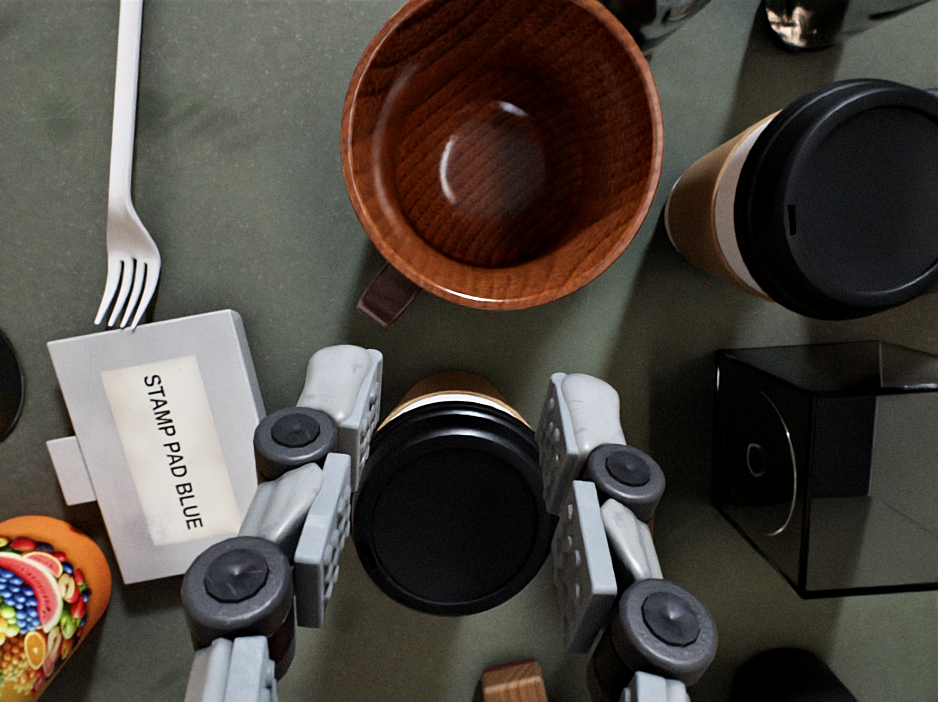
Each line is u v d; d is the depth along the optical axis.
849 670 0.315
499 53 0.202
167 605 0.293
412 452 0.168
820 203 0.160
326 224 0.259
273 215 0.258
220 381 0.256
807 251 0.162
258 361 0.270
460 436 0.169
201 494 0.265
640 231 0.265
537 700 0.292
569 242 0.203
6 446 0.274
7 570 0.240
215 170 0.253
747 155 0.170
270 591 0.074
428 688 0.308
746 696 0.300
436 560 0.177
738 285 0.204
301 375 0.272
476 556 0.178
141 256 0.256
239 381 0.256
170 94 0.247
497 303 0.177
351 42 0.245
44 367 0.267
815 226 0.161
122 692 0.301
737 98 0.255
